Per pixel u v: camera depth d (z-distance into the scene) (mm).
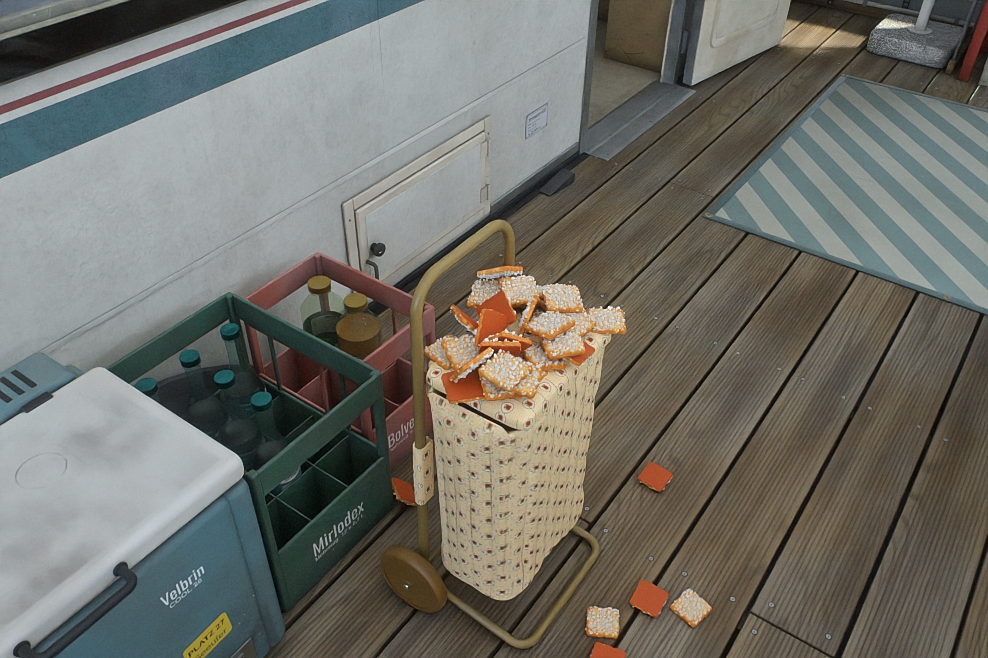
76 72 1189
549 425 1113
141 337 1465
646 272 2135
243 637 1230
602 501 1569
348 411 1303
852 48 3326
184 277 1494
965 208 2393
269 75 1479
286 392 1569
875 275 2133
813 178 2512
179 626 1096
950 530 1530
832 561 1474
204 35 1339
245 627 1224
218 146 1446
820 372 1853
